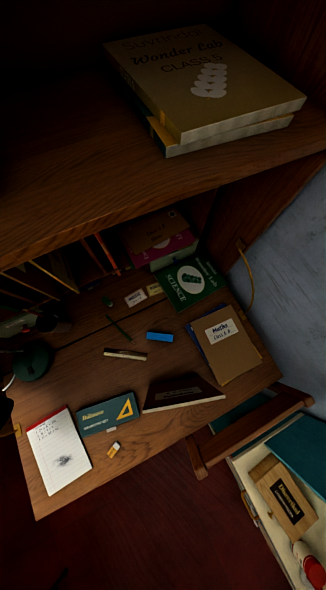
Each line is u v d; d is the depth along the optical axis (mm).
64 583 891
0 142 187
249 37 247
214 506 1006
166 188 166
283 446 513
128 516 988
